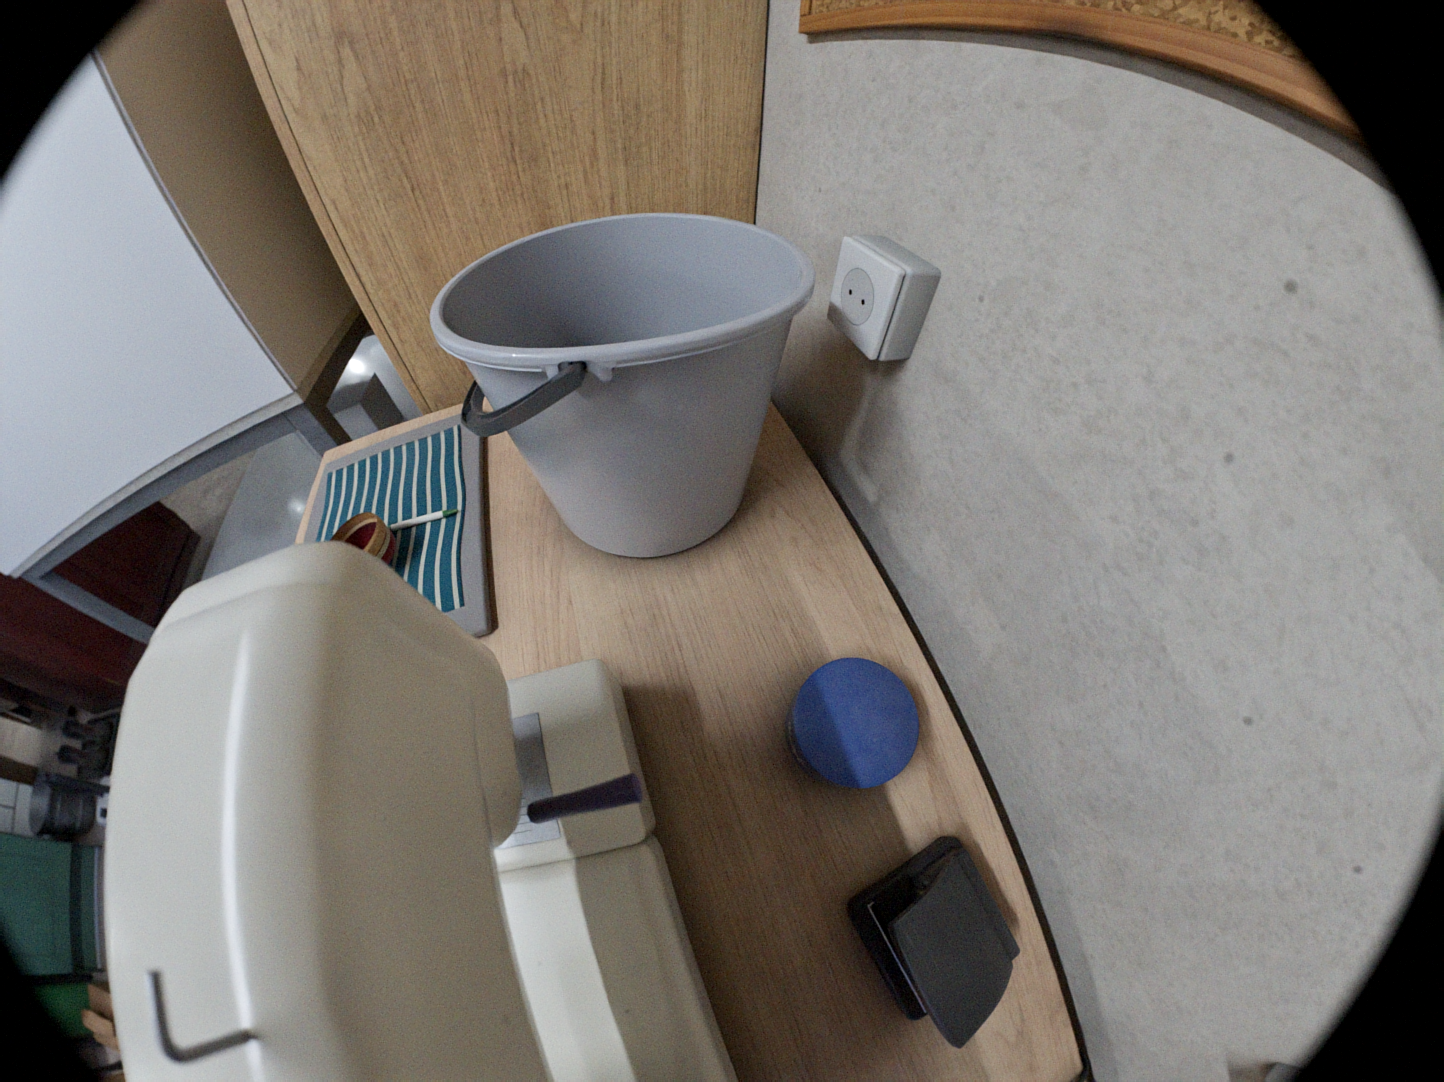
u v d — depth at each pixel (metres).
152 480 0.434
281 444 1.365
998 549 0.292
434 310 0.223
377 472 0.467
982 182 0.187
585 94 0.307
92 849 0.560
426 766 0.089
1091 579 0.213
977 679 0.346
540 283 0.331
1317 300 0.051
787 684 0.341
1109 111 0.093
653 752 0.313
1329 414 0.061
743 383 0.244
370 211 0.329
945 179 0.212
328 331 0.545
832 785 0.286
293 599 0.075
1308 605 0.083
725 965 0.228
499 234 0.417
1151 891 0.159
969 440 0.293
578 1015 0.155
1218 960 0.094
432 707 0.101
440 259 0.414
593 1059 0.141
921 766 0.299
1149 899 0.159
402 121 0.264
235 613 0.069
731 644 0.360
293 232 0.422
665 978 0.169
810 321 0.464
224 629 0.065
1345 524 0.063
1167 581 0.160
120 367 0.277
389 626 0.095
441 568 0.388
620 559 0.407
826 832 0.278
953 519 0.336
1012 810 0.311
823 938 0.236
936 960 0.174
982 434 0.278
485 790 0.120
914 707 0.280
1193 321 0.110
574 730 0.243
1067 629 0.238
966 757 0.300
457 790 0.099
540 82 0.282
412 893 0.064
